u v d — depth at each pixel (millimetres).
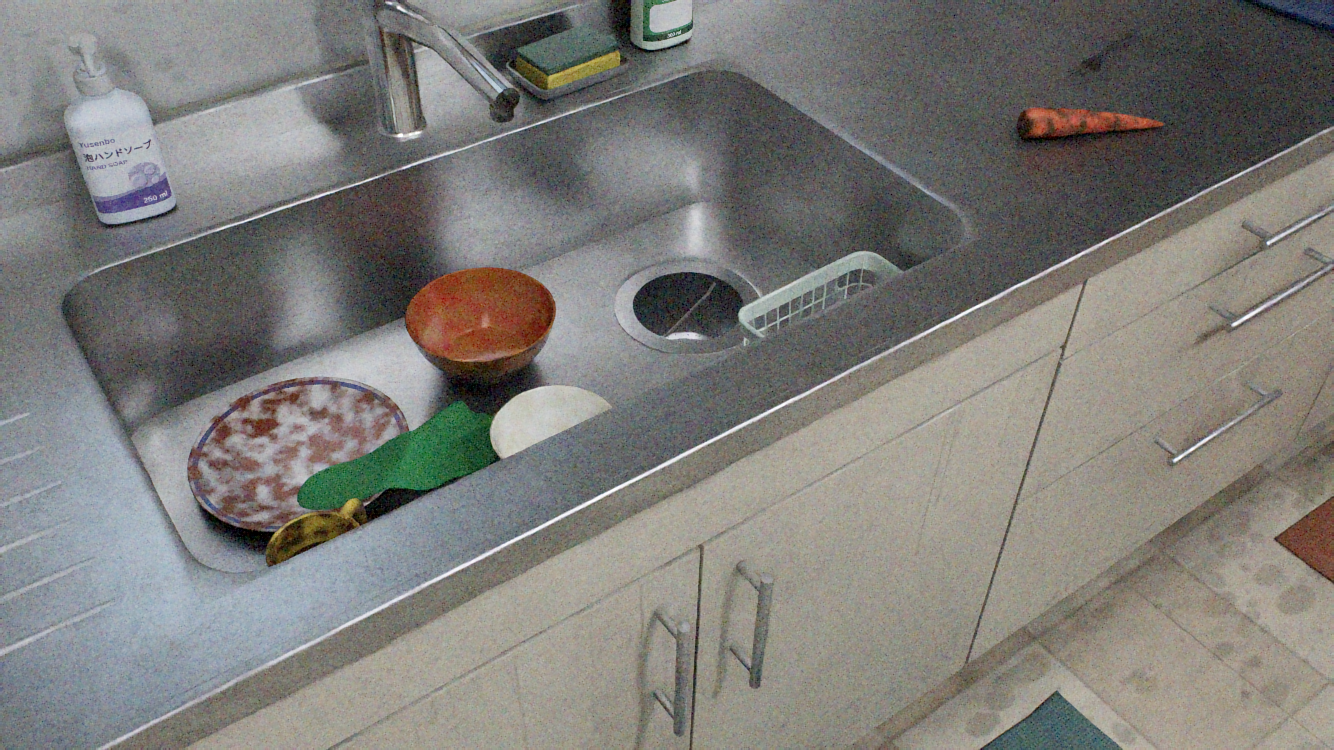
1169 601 1897
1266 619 1874
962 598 1515
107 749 742
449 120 1305
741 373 1007
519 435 1180
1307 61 1439
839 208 1348
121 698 767
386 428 1201
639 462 929
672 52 1429
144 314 1156
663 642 1122
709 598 1127
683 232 1481
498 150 1298
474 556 856
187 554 856
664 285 1432
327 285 1263
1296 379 1827
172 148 1215
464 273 1304
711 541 1073
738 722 1324
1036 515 1505
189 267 1157
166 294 1158
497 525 879
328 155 1248
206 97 1229
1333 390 1982
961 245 1148
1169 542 1987
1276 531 2008
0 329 1033
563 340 1327
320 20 1255
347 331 1307
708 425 960
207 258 1163
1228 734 1722
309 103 1277
